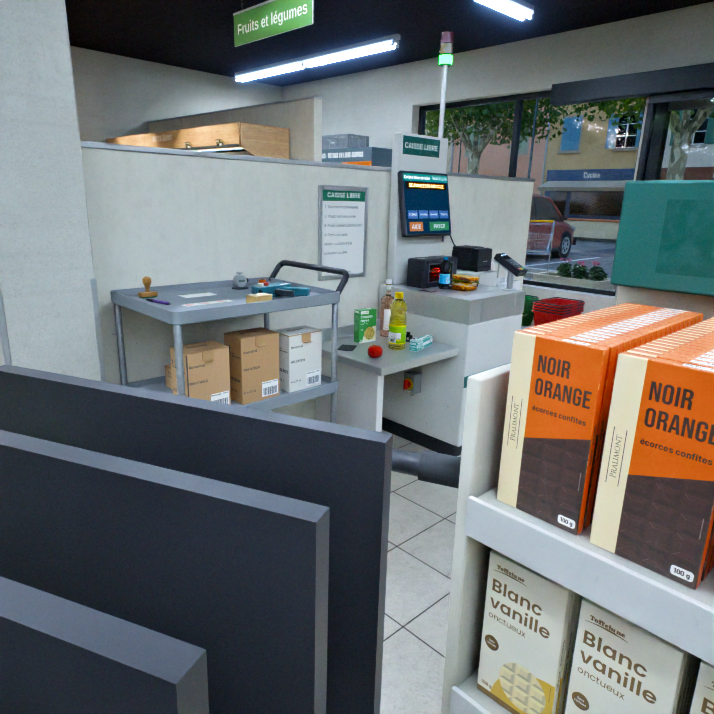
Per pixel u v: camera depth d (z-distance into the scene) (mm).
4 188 1726
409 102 7340
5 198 1733
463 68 6696
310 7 3576
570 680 516
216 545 243
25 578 300
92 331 1992
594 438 467
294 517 224
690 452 409
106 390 360
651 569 444
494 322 2877
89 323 1979
